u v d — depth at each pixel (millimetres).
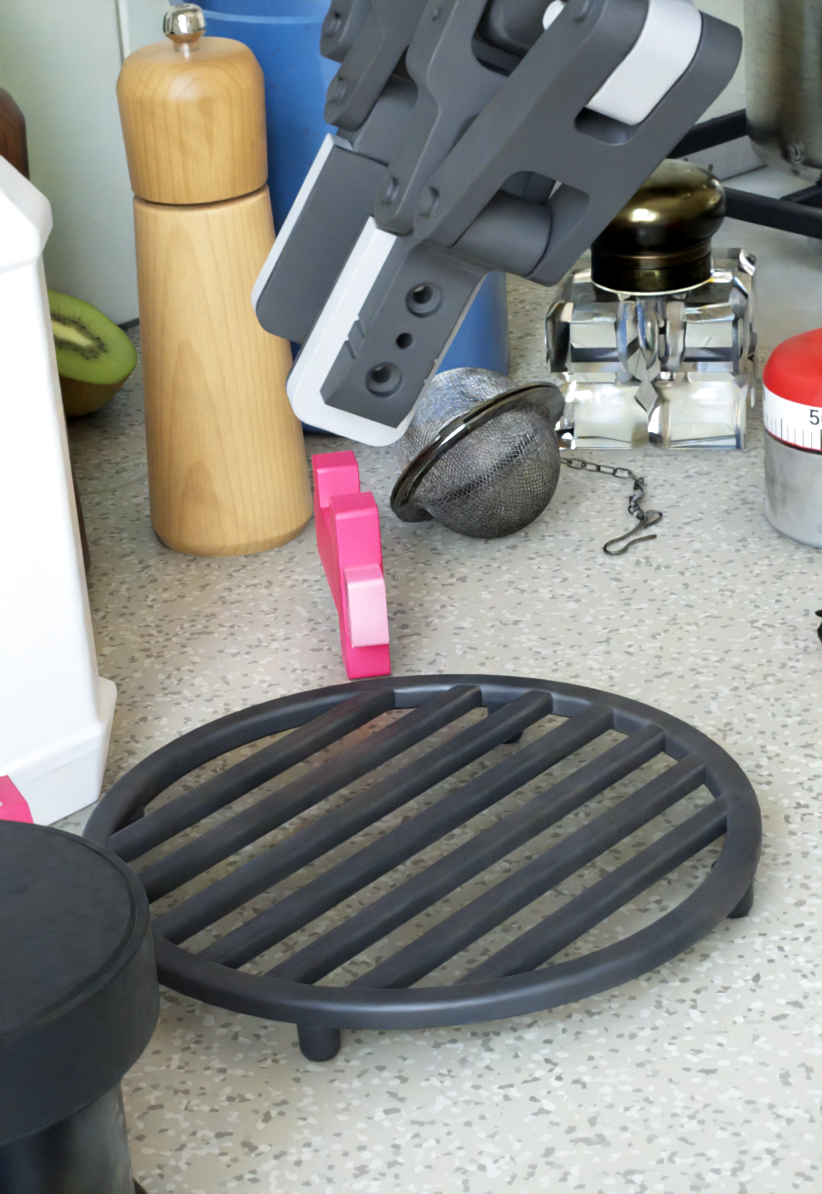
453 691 850
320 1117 690
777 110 1224
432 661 910
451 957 728
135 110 941
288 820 797
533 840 804
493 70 486
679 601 939
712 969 738
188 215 950
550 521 1004
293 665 914
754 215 1212
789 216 1197
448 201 470
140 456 1084
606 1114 683
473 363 1095
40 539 793
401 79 532
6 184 762
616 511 1009
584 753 848
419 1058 710
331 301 507
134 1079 709
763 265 1262
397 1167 670
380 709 851
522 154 459
